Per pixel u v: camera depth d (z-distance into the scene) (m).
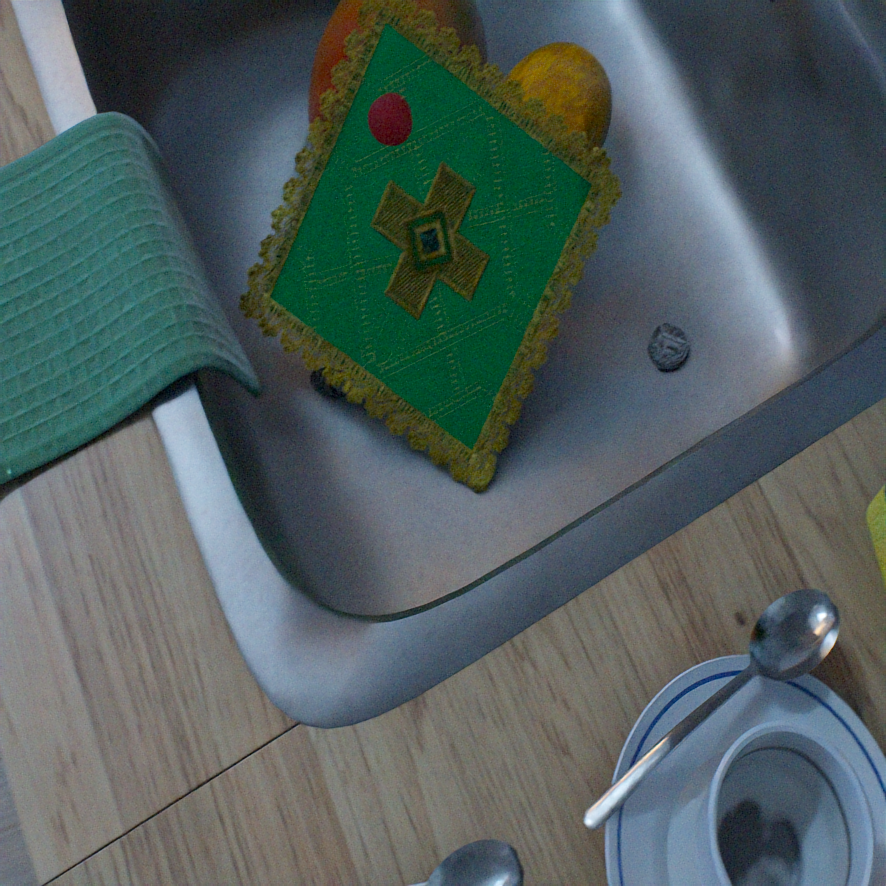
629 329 0.786
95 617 0.558
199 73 0.817
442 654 0.558
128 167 0.622
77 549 0.567
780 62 0.741
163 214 0.624
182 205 0.794
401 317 0.734
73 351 0.593
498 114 0.719
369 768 0.543
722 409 0.768
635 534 0.581
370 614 0.716
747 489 0.593
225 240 0.790
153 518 0.574
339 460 0.748
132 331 0.593
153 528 0.572
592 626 0.568
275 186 0.806
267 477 0.734
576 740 0.551
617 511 0.584
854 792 0.490
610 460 0.755
